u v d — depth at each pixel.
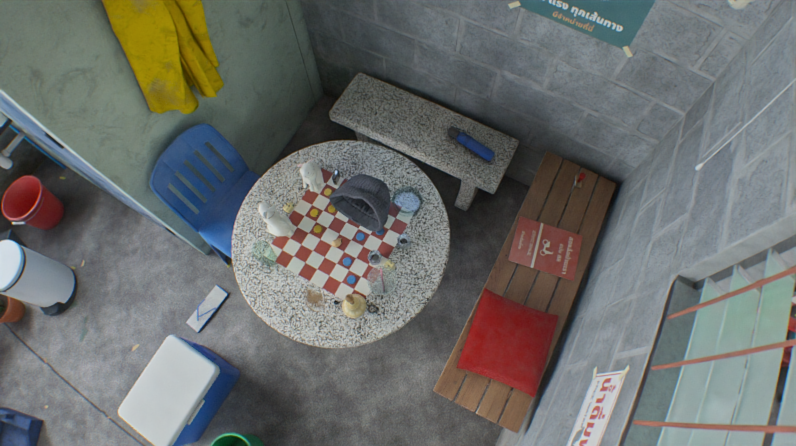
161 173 1.610
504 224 2.364
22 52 0.983
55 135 1.191
